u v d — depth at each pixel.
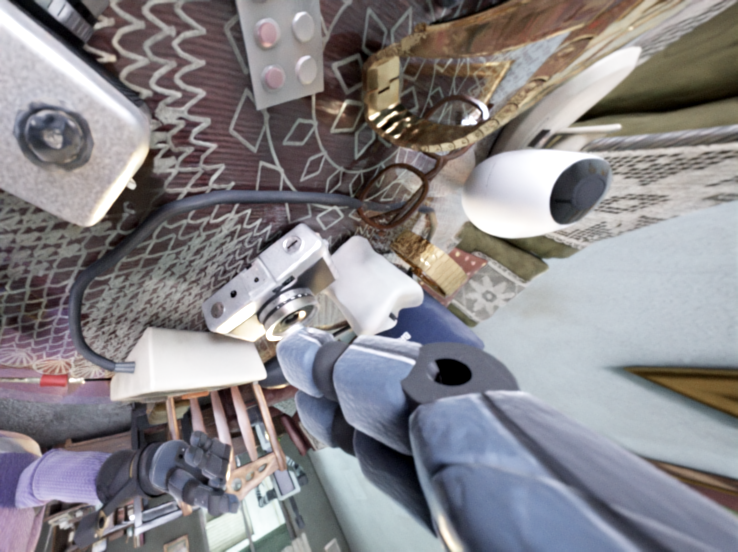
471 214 0.201
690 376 0.631
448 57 0.060
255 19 0.074
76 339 0.136
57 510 1.692
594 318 0.723
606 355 0.715
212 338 0.196
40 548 1.746
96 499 0.224
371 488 1.781
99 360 0.148
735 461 0.643
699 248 0.616
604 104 0.555
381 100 0.112
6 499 0.256
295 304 0.138
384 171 0.147
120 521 1.972
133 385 0.152
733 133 0.151
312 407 0.054
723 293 0.609
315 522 2.171
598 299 0.713
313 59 0.089
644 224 0.553
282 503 2.376
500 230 0.176
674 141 0.159
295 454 2.839
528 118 0.163
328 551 1.971
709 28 0.493
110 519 1.887
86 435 2.356
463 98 0.115
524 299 0.889
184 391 0.165
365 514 1.819
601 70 0.148
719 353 0.622
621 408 0.714
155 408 1.473
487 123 0.062
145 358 0.150
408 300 0.163
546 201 0.137
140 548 1.840
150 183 0.103
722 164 0.493
